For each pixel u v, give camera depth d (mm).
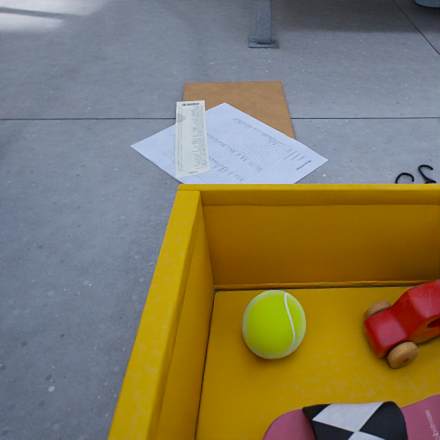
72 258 532
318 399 402
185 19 1249
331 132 804
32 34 1090
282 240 449
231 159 711
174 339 296
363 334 458
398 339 420
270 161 714
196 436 371
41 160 683
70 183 643
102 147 721
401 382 420
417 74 1041
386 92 953
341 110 875
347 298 493
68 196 620
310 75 999
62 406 396
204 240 420
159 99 863
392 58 1112
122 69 961
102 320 468
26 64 952
